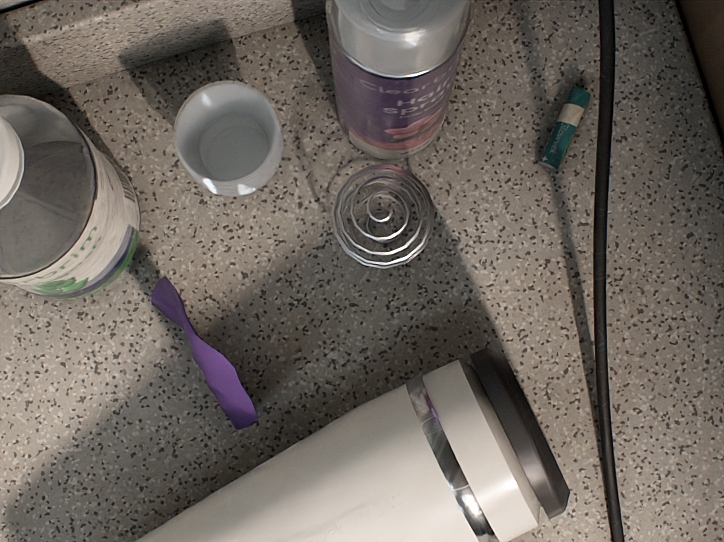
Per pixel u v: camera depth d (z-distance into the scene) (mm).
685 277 656
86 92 668
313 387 652
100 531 645
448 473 559
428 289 656
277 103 666
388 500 562
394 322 655
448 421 567
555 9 670
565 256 657
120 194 603
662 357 652
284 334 654
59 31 580
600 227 569
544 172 662
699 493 645
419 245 626
